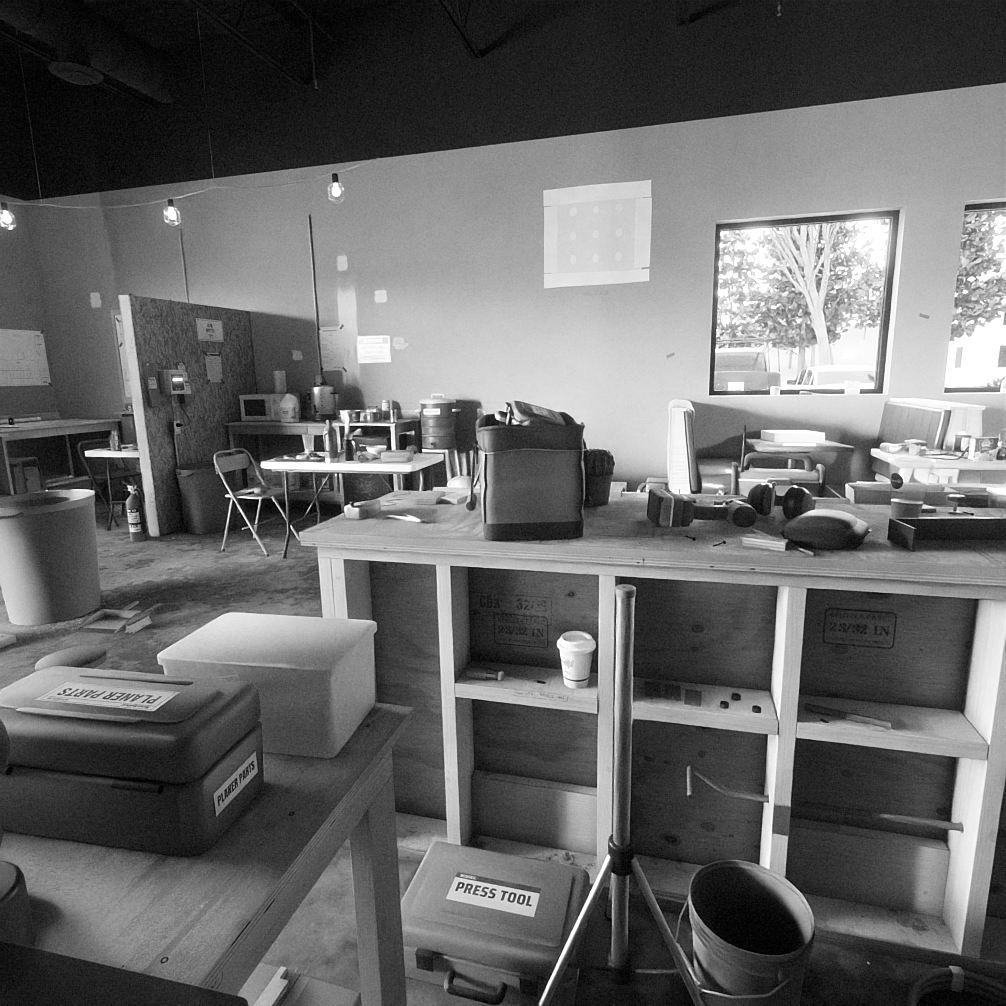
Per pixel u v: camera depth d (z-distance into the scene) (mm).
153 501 5496
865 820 1562
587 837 1733
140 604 3879
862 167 4963
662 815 1704
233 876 704
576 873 1554
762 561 1345
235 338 6416
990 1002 1356
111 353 7182
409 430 6142
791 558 1328
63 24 4355
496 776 1795
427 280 6054
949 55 4689
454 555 1566
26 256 7119
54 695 804
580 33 5307
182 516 5797
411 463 4393
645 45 5198
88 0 5462
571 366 5849
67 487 6778
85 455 5618
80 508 3627
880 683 1491
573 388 5882
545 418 1711
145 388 5347
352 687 963
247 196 6379
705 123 5190
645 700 1529
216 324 6143
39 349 7295
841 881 1568
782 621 1426
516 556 1494
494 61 5526
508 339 5956
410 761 1887
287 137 6152
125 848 747
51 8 4246
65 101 6723
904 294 5050
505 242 5794
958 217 4861
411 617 1792
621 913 1282
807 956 1245
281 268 6431
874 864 1538
